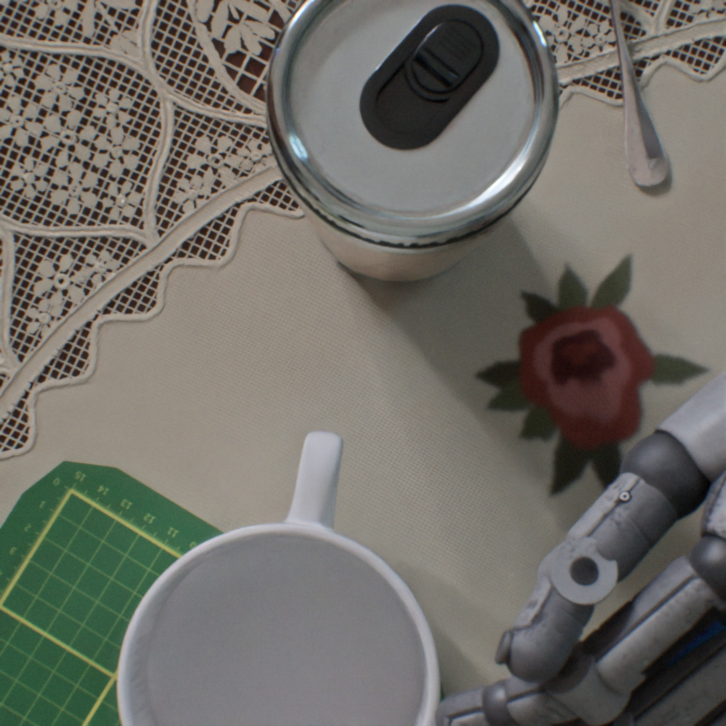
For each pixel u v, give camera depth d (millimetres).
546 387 667
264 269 671
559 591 478
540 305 670
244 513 664
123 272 670
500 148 502
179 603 644
